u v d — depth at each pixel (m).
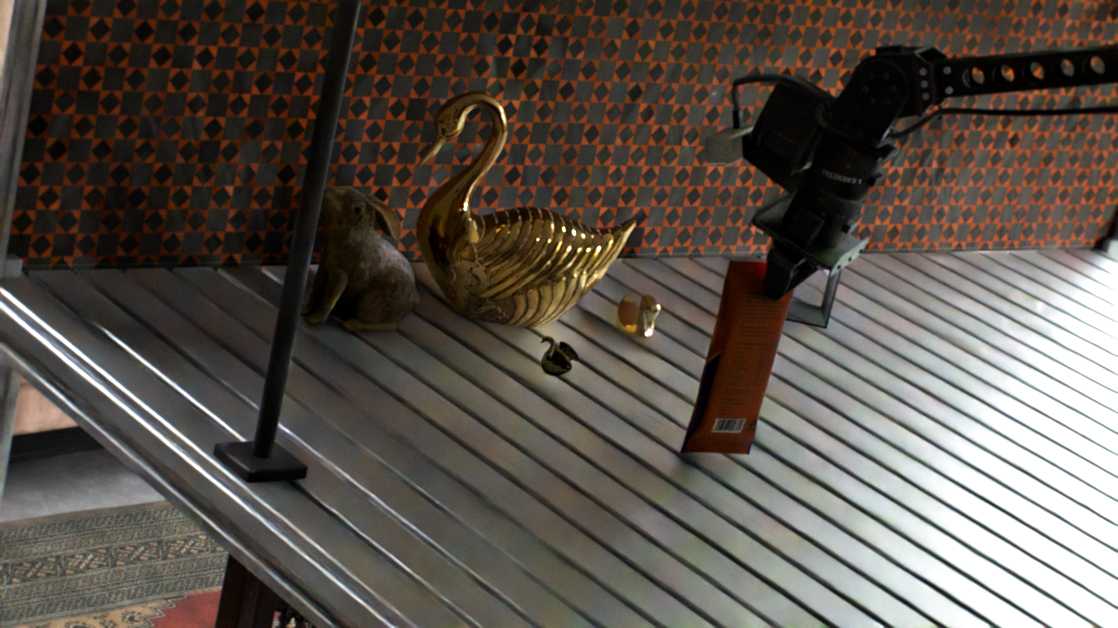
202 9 2.794
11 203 2.726
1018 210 3.640
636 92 3.174
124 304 2.756
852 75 2.551
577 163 3.162
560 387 2.796
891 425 2.900
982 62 2.516
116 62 2.758
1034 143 3.609
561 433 2.674
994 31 3.485
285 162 2.924
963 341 3.235
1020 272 3.573
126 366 2.598
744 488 2.639
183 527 4.429
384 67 2.953
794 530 2.572
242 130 2.877
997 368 3.171
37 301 2.711
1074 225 3.718
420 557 2.329
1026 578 2.574
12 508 4.376
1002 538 2.664
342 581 2.281
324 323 2.827
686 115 3.233
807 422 2.867
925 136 3.483
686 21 3.178
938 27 3.423
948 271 3.503
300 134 2.922
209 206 2.889
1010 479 2.821
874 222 3.488
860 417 2.903
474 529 2.411
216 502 2.419
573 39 3.090
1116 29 3.619
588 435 2.684
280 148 2.914
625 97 3.167
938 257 3.556
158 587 4.204
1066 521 2.744
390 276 2.819
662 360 2.942
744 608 2.371
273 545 2.351
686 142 3.249
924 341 3.202
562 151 3.143
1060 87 2.492
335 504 2.396
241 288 2.888
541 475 2.561
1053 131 3.622
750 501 2.617
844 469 2.750
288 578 2.367
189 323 2.743
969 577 2.552
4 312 2.709
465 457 2.563
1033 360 3.222
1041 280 3.556
